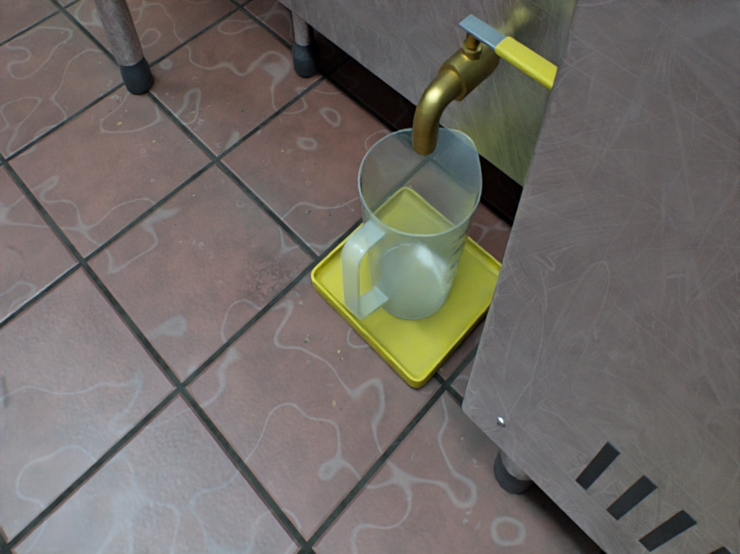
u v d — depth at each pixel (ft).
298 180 2.523
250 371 2.102
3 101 2.768
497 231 2.386
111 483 1.918
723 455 0.842
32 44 2.961
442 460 1.945
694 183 0.642
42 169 2.565
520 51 1.506
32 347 2.155
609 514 1.180
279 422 2.011
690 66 0.577
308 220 2.420
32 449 1.974
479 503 1.878
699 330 0.750
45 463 1.951
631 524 1.138
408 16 1.936
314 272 2.218
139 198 2.483
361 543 1.824
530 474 1.352
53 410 2.039
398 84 2.170
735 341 0.717
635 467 1.022
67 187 2.515
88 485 1.916
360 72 2.842
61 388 2.077
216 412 2.030
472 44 1.591
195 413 2.029
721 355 0.745
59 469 1.941
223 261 2.328
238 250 2.352
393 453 1.957
